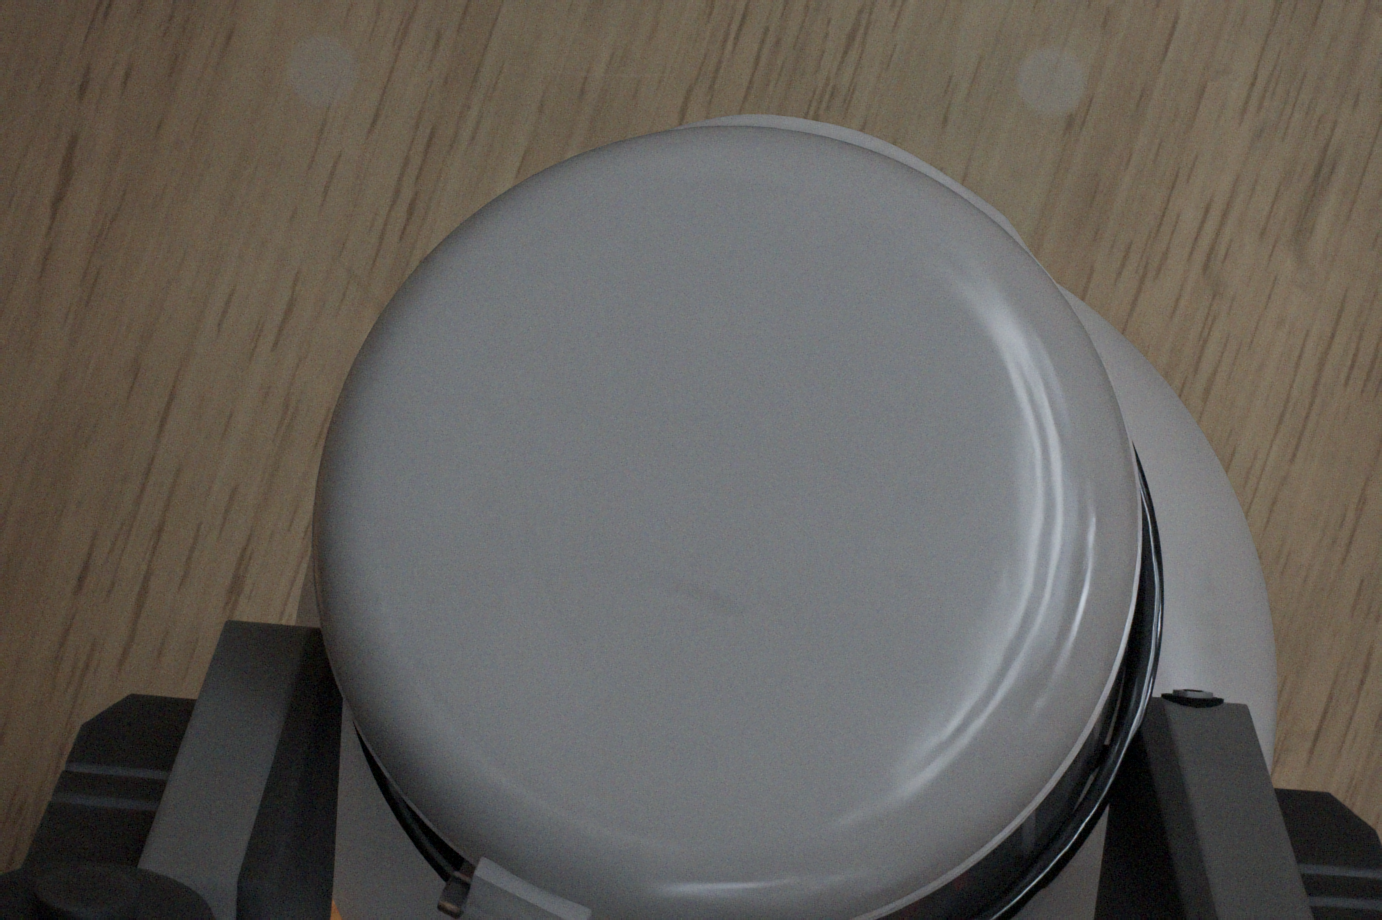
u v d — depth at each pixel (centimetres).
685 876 18.7
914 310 19.2
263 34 61.4
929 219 19.4
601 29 61.7
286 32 61.4
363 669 19.2
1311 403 62.1
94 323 61.2
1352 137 62.3
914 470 19.0
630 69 61.7
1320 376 62.1
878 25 61.9
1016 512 18.9
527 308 19.4
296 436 61.3
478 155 61.5
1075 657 18.9
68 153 61.2
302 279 61.3
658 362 19.3
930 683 18.8
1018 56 62.0
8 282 61.1
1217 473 23.7
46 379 61.1
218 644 20.9
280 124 61.4
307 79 61.4
